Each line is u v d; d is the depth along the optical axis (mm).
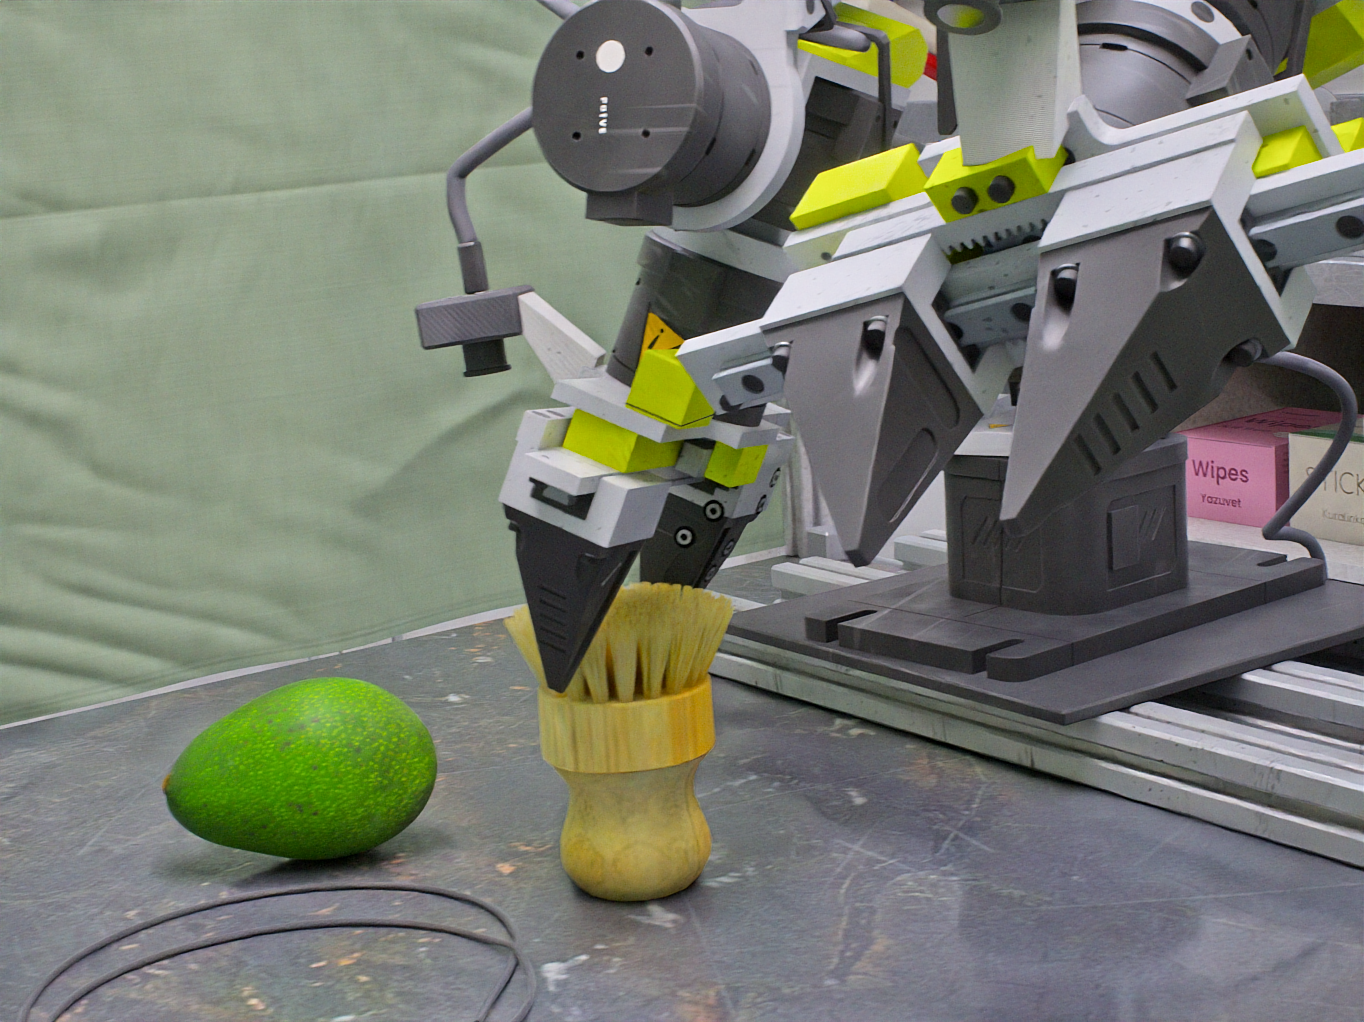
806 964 803
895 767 1004
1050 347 512
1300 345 2525
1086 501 1031
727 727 1076
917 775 992
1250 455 2308
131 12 1157
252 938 859
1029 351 516
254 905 892
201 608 1218
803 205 609
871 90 821
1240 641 1022
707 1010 771
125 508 1184
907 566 1295
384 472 1265
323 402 1233
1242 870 862
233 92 1188
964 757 1011
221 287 1200
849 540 526
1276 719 991
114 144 1160
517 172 1292
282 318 1215
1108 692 960
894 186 591
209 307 1199
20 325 1141
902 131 3460
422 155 1261
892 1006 765
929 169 571
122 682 1192
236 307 1205
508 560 1324
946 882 869
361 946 845
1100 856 885
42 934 877
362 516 1256
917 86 3439
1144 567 1059
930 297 559
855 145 813
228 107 1188
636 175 745
